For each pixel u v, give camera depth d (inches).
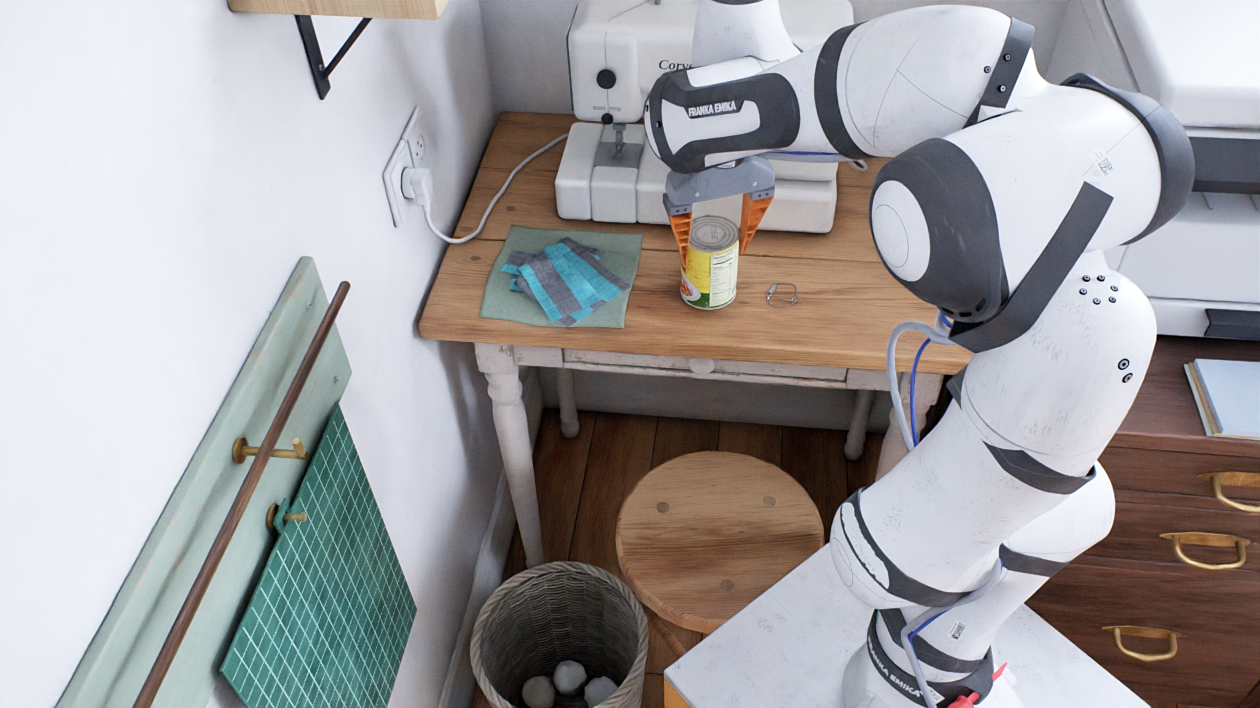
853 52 29.80
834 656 45.60
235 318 34.58
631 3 52.44
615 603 63.45
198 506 32.02
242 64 33.91
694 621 52.67
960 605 34.13
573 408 82.66
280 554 36.85
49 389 25.58
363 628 45.63
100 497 27.94
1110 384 25.45
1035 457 27.74
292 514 36.91
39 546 25.64
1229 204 45.99
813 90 31.25
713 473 59.14
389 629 49.10
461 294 54.14
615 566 76.34
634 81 52.36
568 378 79.67
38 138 24.60
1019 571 33.57
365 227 45.66
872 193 26.59
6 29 23.36
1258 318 47.73
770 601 47.60
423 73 52.10
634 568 54.78
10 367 24.18
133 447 29.28
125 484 29.03
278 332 36.63
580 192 56.17
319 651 40.92
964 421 29.17
